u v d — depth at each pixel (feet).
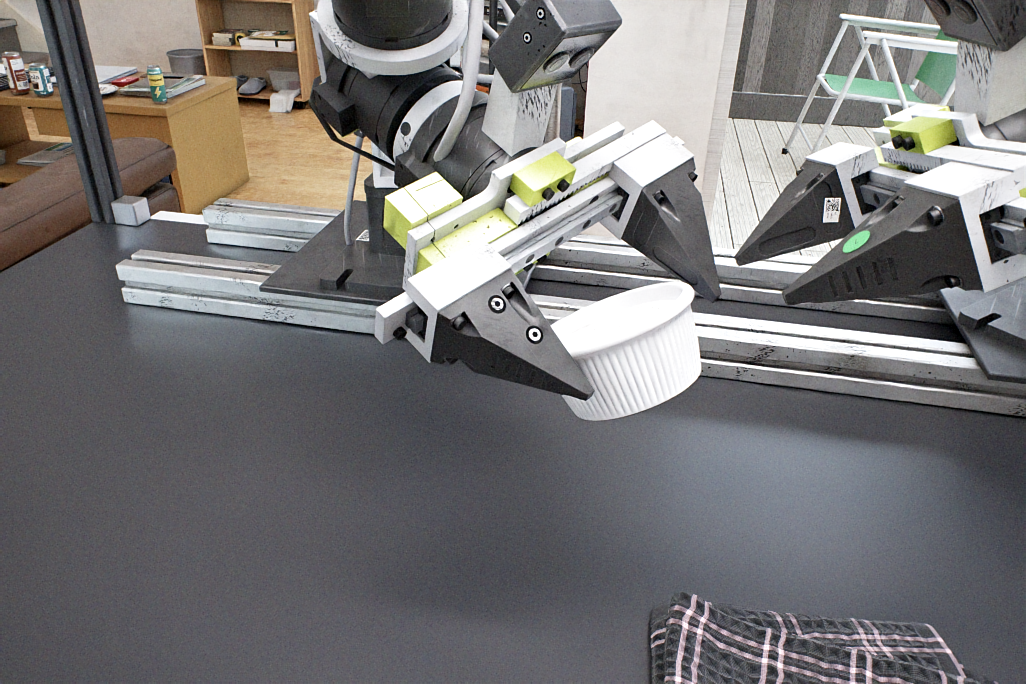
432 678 1.345
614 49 6.009
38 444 1.869
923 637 1.377
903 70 14.714
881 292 1.043
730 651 1.308
